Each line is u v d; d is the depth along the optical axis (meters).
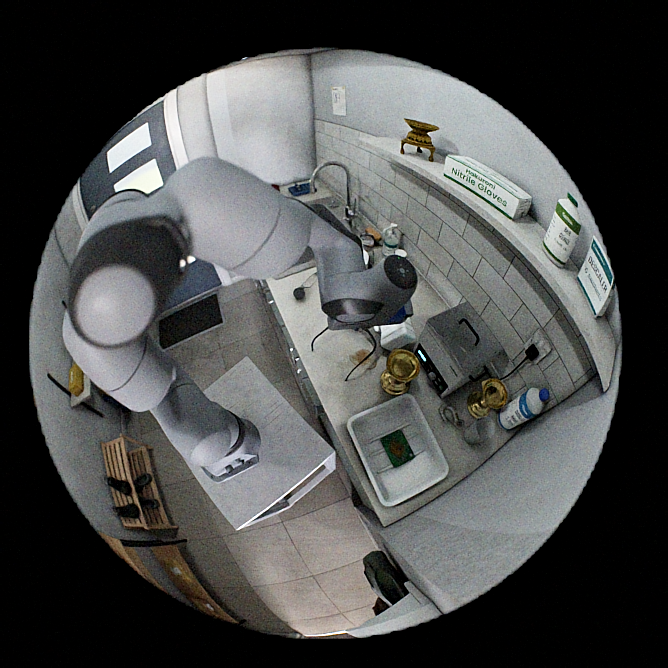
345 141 1.038
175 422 0.352
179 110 0.781
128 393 0.248
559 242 0.288
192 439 0.344
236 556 1.145
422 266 1.016
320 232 0.406
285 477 0.652
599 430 0.143
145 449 1.406
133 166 0.971
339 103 0.857
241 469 0.654
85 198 0.827
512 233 0.369
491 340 0.641
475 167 0.408
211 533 1.226
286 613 0.860
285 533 1.259
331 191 1.459
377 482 0.644
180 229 0.163
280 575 1.082
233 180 0.185
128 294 0.132
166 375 0.309
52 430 0.585
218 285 2.284
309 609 0.899
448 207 0.712
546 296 0.484
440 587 0.145
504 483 0.361
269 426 0.730
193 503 1.334
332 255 0.457
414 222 0.928
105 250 0.109
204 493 1.381
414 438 0.707
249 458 0.670
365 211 1.244
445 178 0.483
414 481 0.640
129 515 0.869
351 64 0.519
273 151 1.291
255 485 0.639
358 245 0.478
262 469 0.664
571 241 0.258
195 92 0.690
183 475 1.438
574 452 0.197
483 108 0.291
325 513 1.329
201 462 0.353
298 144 1.309
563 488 0.145
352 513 1.322
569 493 0.116
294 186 1.480
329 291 0.448
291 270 1.075
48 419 0.576
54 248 0.781
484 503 0.340
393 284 0.415
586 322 0.259
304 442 0.704
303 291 0.962
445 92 0.354
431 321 0.681
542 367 0.567
